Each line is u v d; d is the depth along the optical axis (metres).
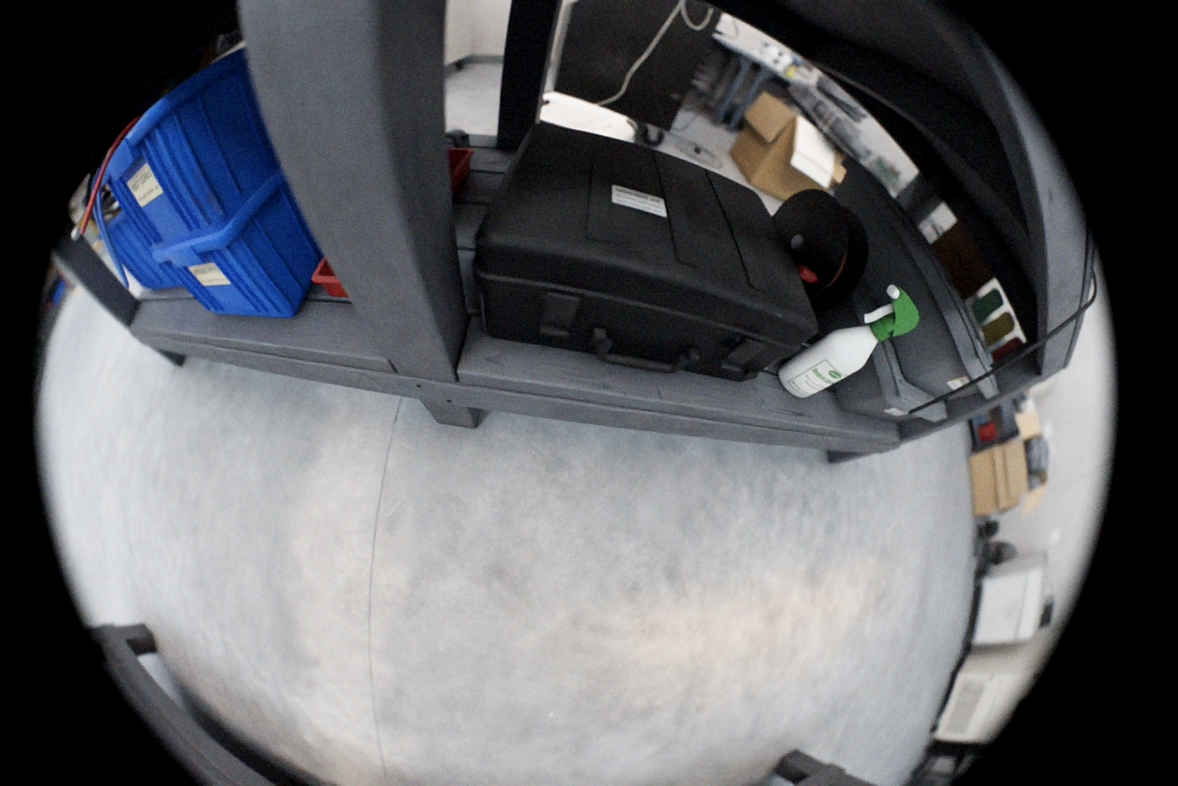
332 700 0.317
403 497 0.551
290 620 0.372
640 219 0.290
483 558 0.543
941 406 0.382
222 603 0.304
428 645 0.448
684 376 0.434
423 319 0.263
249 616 0.329
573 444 0.665
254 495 0.450
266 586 0.382
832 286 0.415
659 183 0.333
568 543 0.587
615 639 0.524
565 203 0.277
